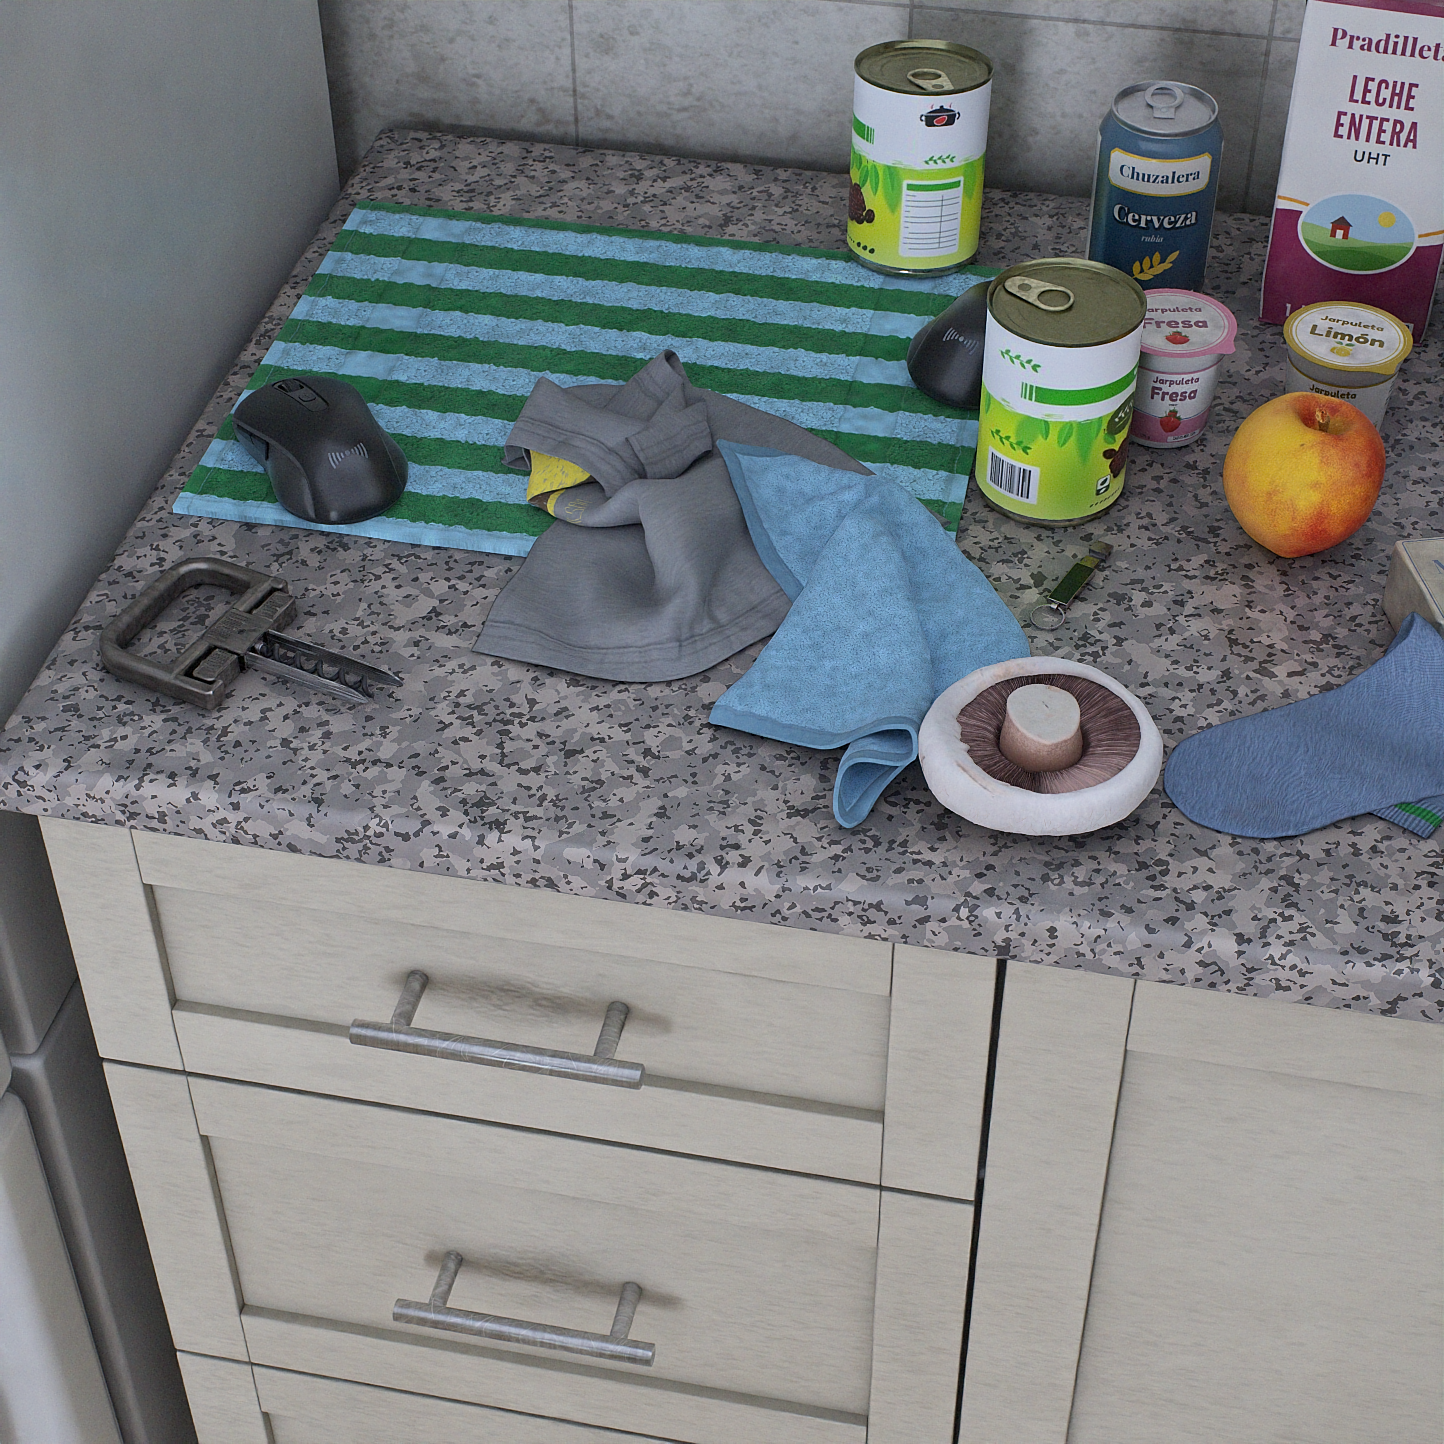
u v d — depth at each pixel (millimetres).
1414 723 1123
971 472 1276
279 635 1168
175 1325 1416
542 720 1139
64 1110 1324
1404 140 1282
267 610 1180
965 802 1056
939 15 1438
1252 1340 1234
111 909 1188
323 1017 1221
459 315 1379
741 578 1203
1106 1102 1131
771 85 1489
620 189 1486
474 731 1133
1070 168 1484
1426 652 1117
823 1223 1232
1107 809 1051
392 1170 1291
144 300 1284
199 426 1311
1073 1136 1150
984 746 1076
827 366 1340
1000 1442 1322
